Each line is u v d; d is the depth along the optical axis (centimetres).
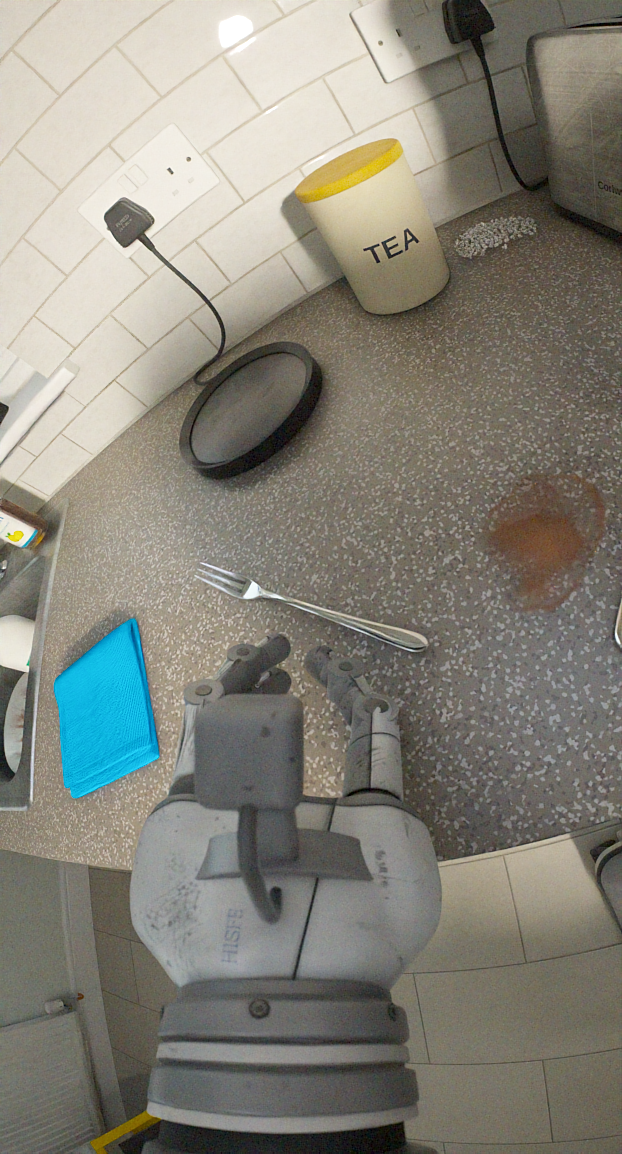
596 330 23.5
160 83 22.4
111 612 42.3
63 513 61.3
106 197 31.0
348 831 9.5
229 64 21.8
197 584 36.0
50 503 68.6
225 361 51.0
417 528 26.2
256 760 5.9
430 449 28.0
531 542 21.6
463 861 83.8
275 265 42.7
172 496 44.1
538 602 20.3
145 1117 64.0
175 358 51.9
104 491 55.5
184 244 38.4
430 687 22.0
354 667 19.5
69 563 53.3
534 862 75.0
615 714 16.1
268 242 40.0
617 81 11.7
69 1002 101.3
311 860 8.2
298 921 7.1
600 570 18.9
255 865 5.1
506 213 33.8
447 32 18.5
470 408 27.3
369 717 15.9
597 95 13.9
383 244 29.0
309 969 6.2
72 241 34.8
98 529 51.8
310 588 29.1
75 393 52.9
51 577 54.8
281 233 39.2
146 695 33.9
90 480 60.7
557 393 23.8
